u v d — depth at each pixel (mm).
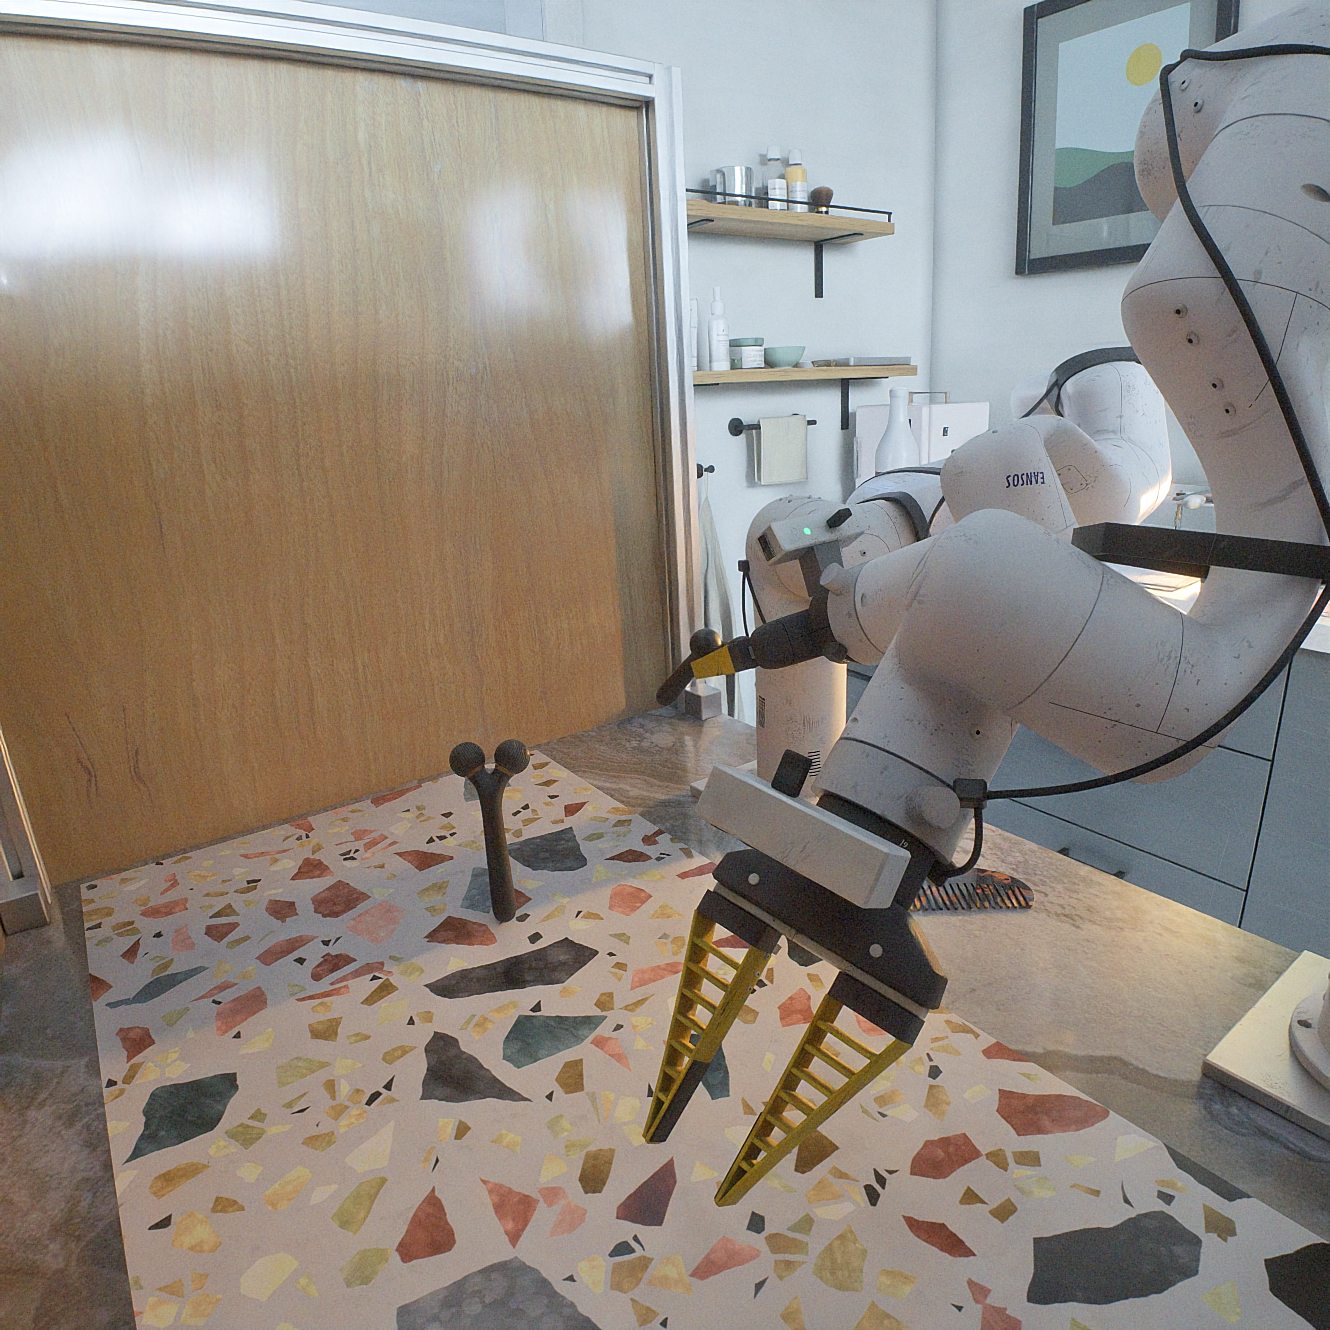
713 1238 453
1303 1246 418
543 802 966
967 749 396
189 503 835
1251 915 1170
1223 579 359
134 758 856
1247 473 343
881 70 1780
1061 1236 439
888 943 379
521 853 860
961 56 1809
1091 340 1729
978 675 348
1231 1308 392
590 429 1077
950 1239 443
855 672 1686
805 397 1864
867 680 1659
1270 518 334
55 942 742
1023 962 664
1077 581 332
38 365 737
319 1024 629
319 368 878
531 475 1045
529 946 713
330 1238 459
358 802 993
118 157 734
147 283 771
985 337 1927
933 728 397
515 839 888
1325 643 1010
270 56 781
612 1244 452
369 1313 417
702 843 869
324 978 681
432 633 1016
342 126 835
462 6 2965
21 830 775
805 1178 486
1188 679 326
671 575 1169
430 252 915
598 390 1071
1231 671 327
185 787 891
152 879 837
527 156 951
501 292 971
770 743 902
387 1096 560
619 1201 478
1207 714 325
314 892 805
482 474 1008
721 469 1779
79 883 839
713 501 1786
